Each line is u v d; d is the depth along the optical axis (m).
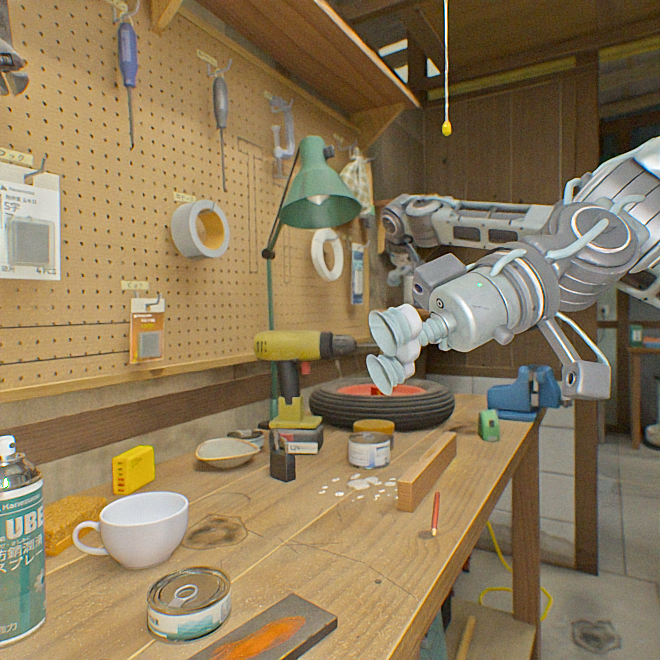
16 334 0.703
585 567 2.086
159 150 0.925
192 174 0.998
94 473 0.848
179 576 0.502
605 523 2.557
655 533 2.442
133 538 0.552
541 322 0.371
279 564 0.576
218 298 1.065
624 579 2.044
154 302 0.875
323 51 1.260
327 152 0.917
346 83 1.443
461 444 1.051
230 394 1.151
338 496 0.777
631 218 0.396
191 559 0.592
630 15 1.779
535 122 2.114
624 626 1.752
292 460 0.847
